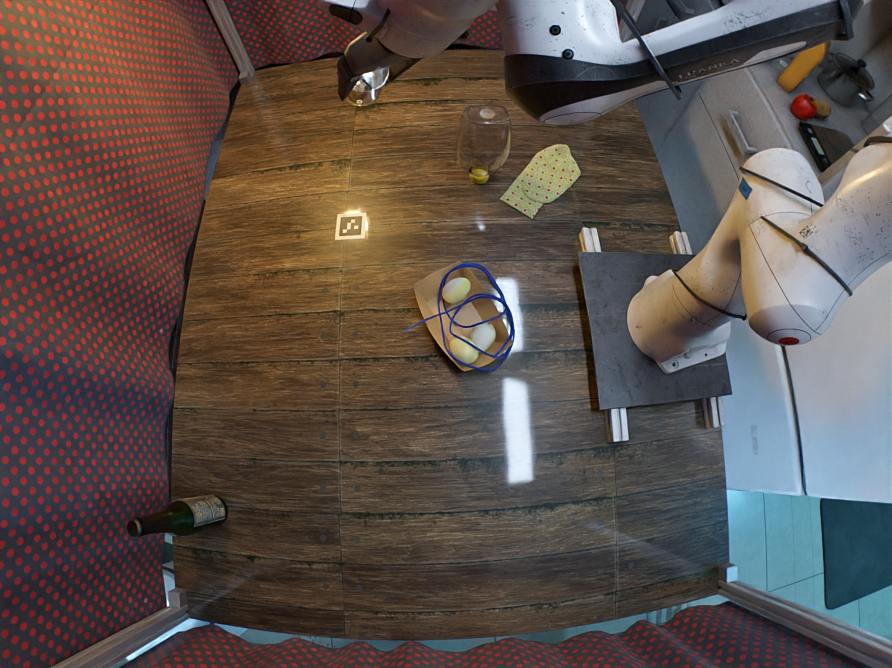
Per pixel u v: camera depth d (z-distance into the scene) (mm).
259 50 899
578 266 760
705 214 1195
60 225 422
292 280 757
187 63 685
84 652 353
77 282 468
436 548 623
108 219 528
